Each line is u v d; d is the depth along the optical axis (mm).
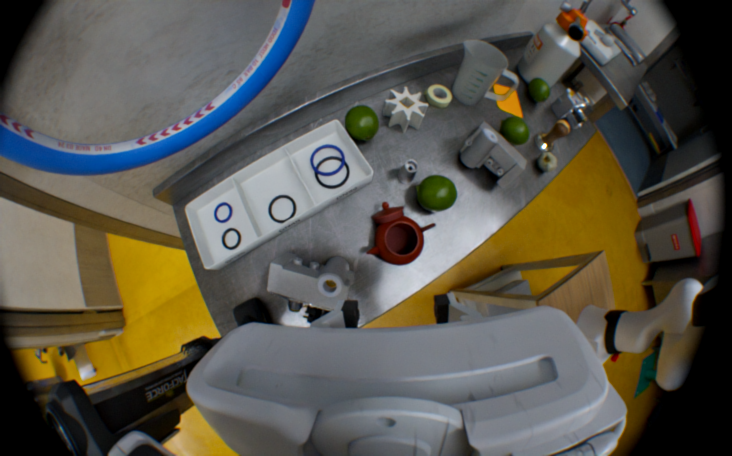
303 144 428
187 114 329
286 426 57
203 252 360
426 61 453
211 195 393
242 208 408
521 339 84
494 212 411
